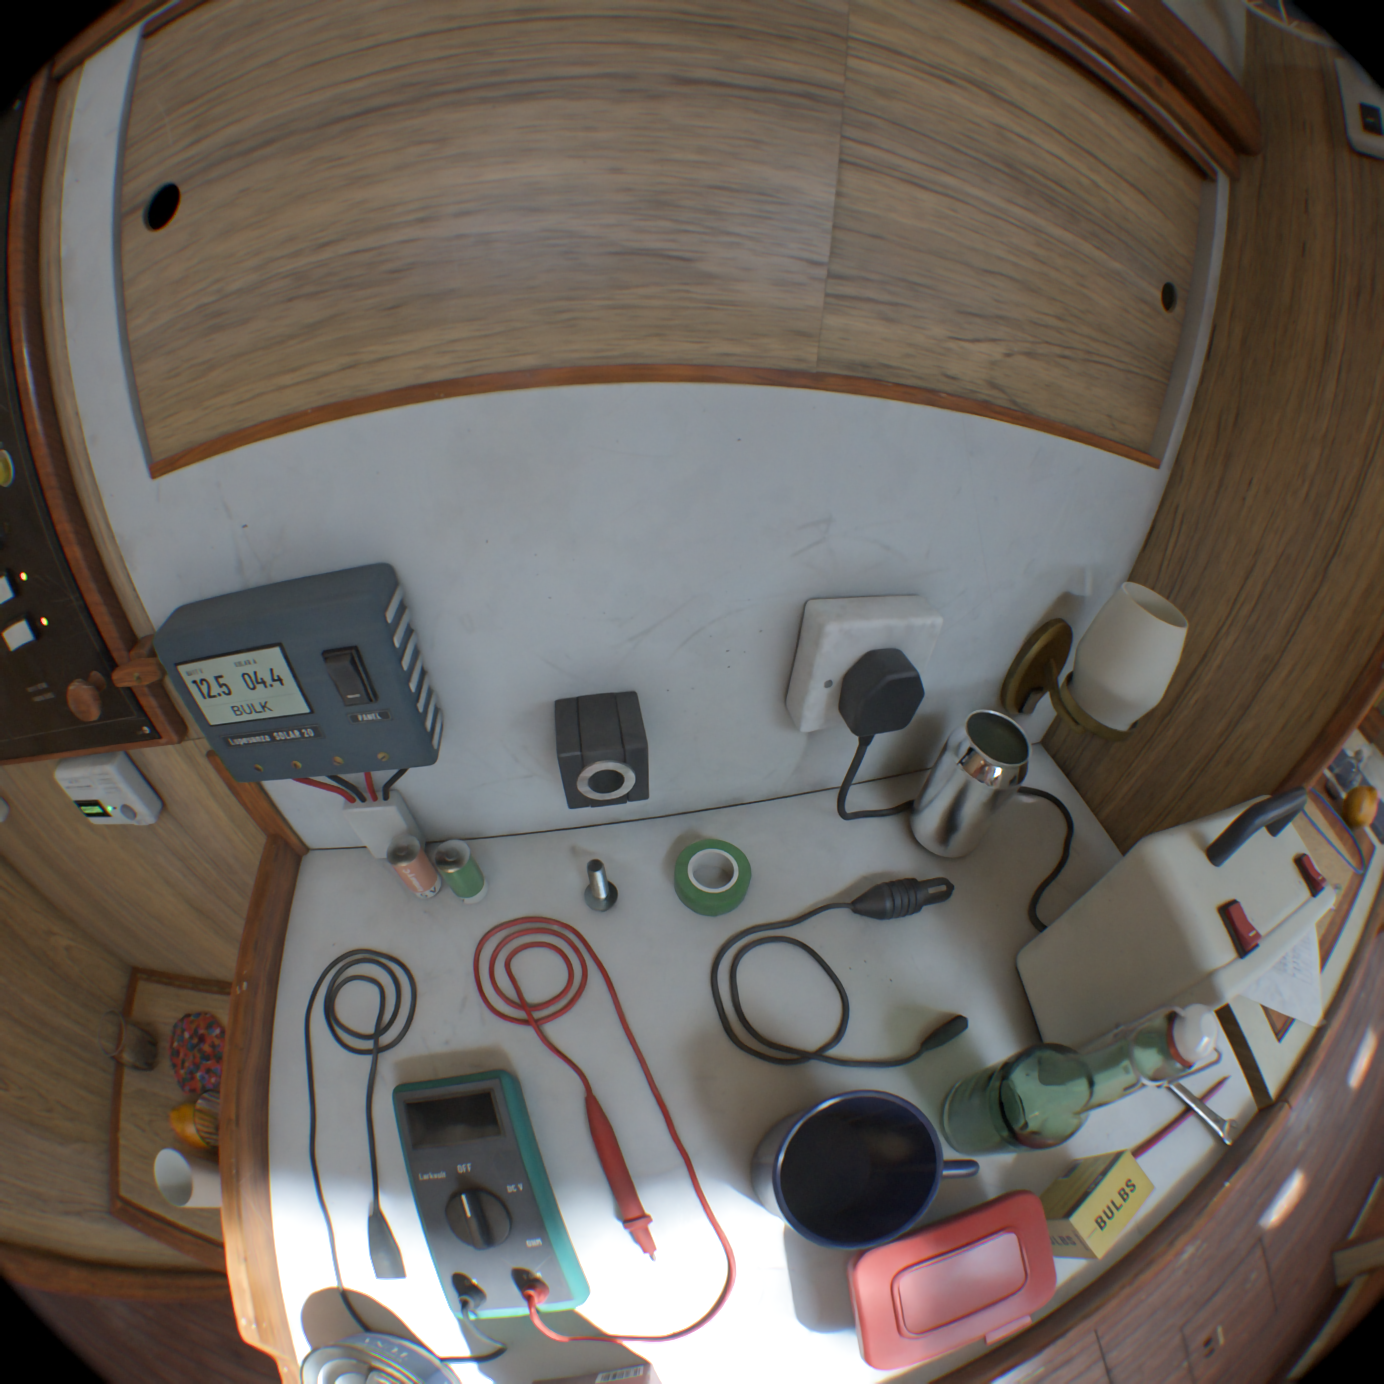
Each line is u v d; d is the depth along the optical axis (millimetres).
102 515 142
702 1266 168
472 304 164
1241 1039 220
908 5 79
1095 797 421
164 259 87
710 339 198
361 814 309
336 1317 91
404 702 238
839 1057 270
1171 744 331
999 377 239
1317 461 156
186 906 364
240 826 309
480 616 258
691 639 300
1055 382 244
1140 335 221
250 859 337
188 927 391
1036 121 124
